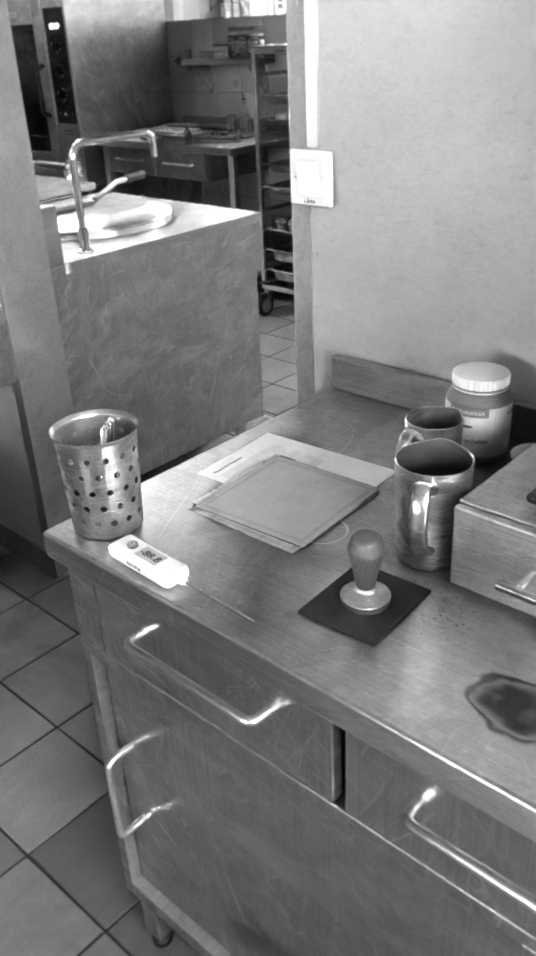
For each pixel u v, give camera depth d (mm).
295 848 1081
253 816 1124
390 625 915
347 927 1068
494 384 1184
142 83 5380
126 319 2640
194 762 1180
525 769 739
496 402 1194
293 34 1325
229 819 1173
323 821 1013
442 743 769
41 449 2442
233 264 2915
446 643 891
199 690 992
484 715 797
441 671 853
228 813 1169
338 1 1254
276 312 4916
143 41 5297
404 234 1328
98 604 1151
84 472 1047
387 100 1261
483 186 1210
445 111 1206
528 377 1276
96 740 2022
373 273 1396
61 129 5269
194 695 1067
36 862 1735
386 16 1212
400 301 1381
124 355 2676
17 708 2131
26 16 5087
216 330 2947
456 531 936
